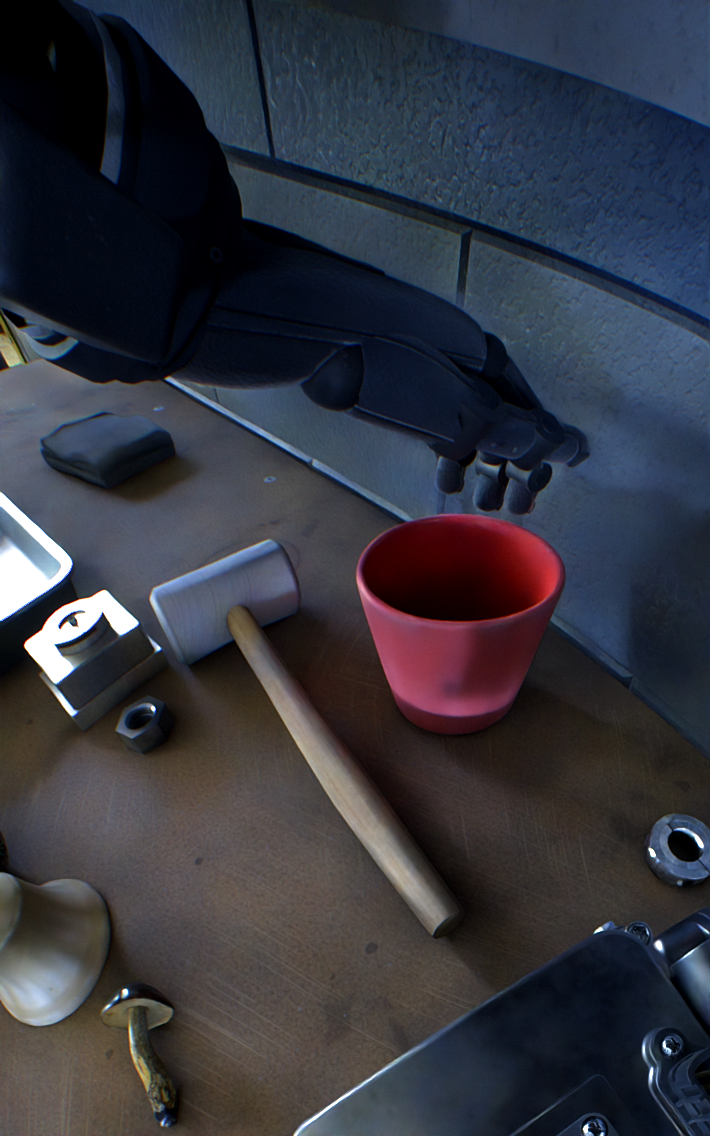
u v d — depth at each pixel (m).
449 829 0.265
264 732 0.236
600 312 0.131
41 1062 0.163
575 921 0.279
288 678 0.215
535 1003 0.129
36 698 0.178
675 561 0.240
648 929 0.154
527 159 0.075
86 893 0.179
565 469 0.218
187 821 0.213
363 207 0.099
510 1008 0.127
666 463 0.192
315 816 0.240
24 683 0.175
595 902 0.285
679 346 0.135
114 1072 0.179
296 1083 0.214
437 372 0.085
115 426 0.188
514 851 0.275
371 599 0.175
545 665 0.310
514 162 0.076
